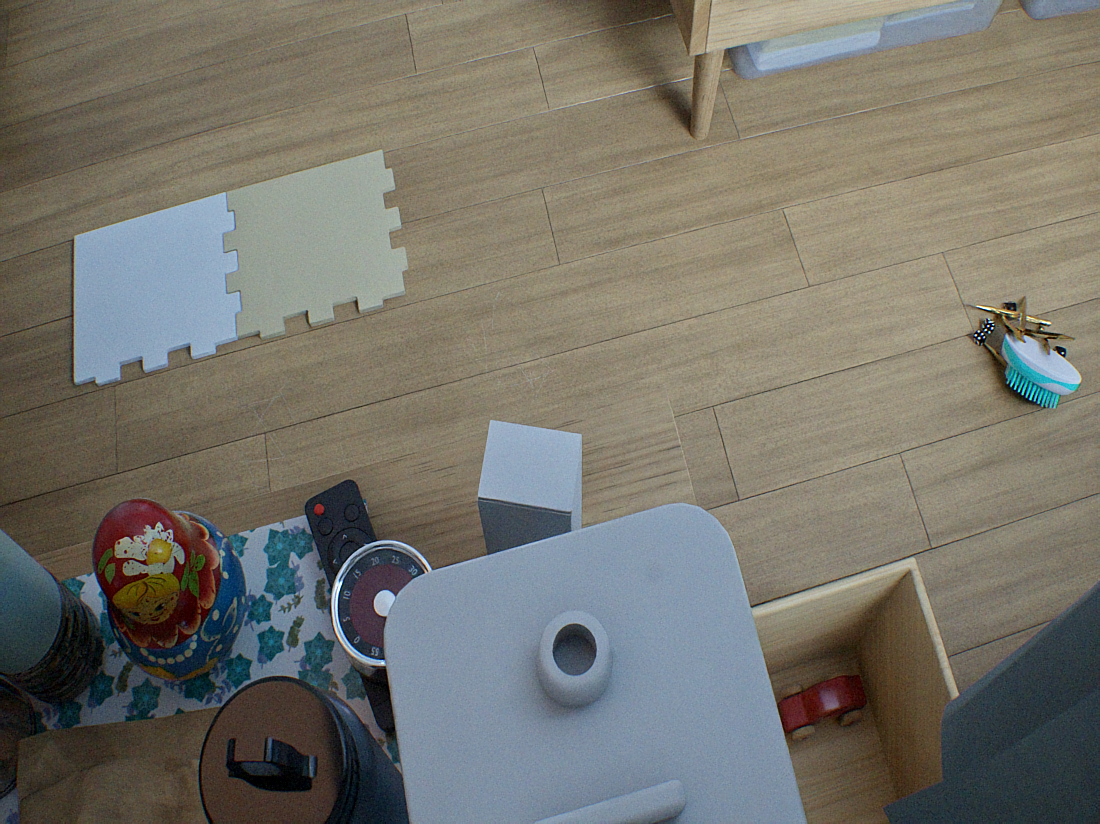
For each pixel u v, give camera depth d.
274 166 1.844
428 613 0.423
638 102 1.876
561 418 0.743
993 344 1.667
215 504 1.594
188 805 0.629
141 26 1.995
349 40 1.956
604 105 1.875
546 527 0.590
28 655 0.594
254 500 0.725
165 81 1.934
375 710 0.647
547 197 1.799
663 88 1.888
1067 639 0.380
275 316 1.710
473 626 0.421
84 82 1.943
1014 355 1.575
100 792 0.614
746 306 1.705
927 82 1.885
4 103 1.933
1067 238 1.745
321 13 1.987
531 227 1.776
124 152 1.870
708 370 1.662
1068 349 1.661
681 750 0.399
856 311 1.697
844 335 1.680
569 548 0.432
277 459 1.621
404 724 0.406
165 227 1.788
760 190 1.795
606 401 0.748
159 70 1.946
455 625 0.421
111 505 1.597
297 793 0.386
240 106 1.902
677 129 1.850
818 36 1.862
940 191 1.788
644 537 0.433
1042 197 1.780
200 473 1.615
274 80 1.923
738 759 0.397
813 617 1.268
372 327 1.708
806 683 1.452
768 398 1.640
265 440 1.635
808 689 1.399
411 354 1.687
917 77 1.889
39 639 0.596
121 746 0.655
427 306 1.721
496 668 0.414
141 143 1.877
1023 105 1.861
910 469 1.587
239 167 1.846
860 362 1.660
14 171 1.865
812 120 1.853
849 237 1.754
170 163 1.856
